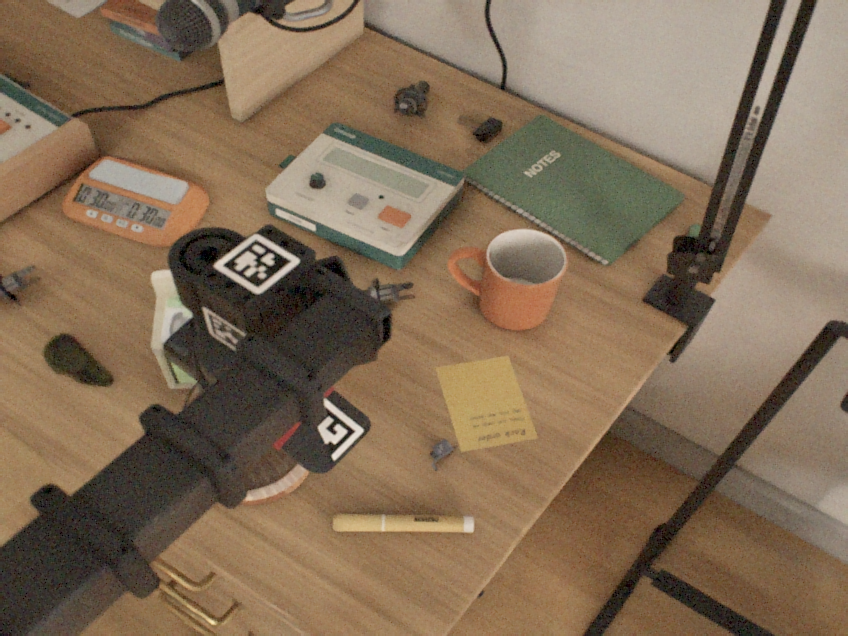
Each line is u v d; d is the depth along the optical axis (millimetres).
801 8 694
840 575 1627
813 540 1643
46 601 387
